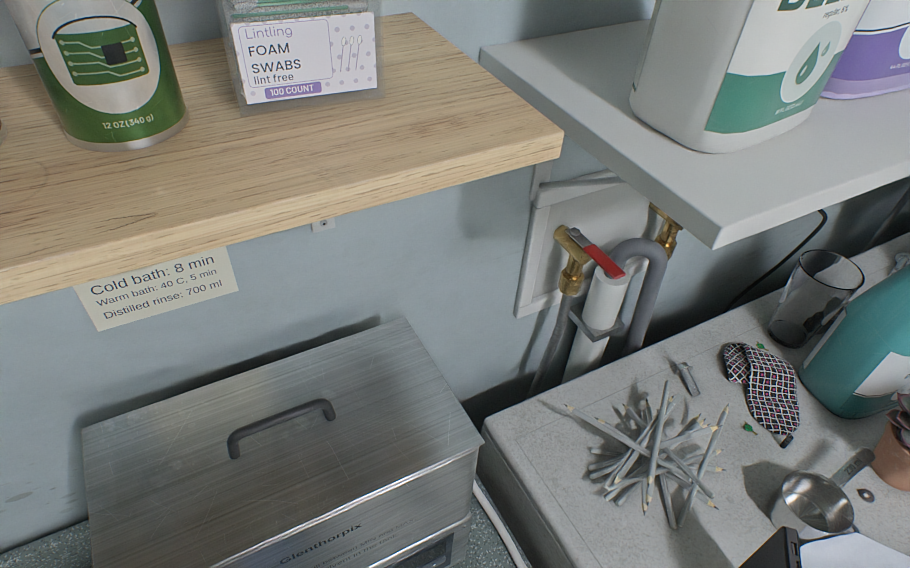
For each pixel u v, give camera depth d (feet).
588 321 2.930
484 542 2.511
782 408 2.739
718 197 1.241
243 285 1.938
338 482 1.653
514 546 2.472
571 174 2.368
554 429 2.631
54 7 0.856
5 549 2.211
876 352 2.471
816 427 2.703
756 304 3.280
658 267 2.631
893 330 2.403
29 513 2.149
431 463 1.709
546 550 2.452
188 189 0.955
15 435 1.892
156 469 1.656
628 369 2.900
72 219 0.886
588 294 2.880
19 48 1.242
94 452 1.685
